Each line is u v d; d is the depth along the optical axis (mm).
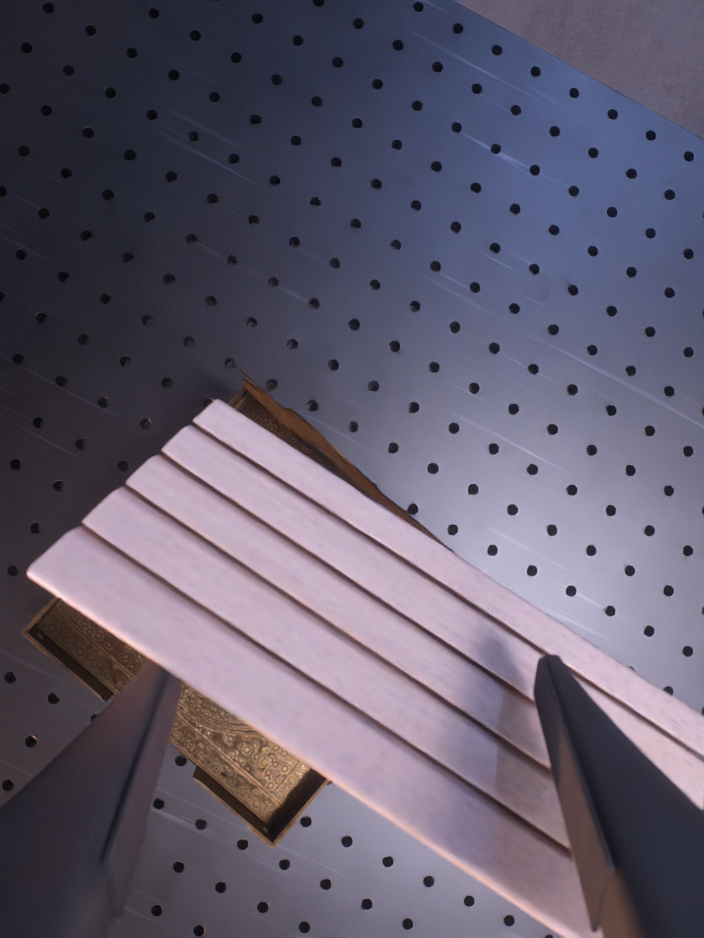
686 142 469
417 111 458
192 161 448
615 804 137
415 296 455
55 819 131
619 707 194
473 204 459
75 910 117
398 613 191
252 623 169
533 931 451
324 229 452
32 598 435
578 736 153
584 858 138
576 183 464
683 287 467
